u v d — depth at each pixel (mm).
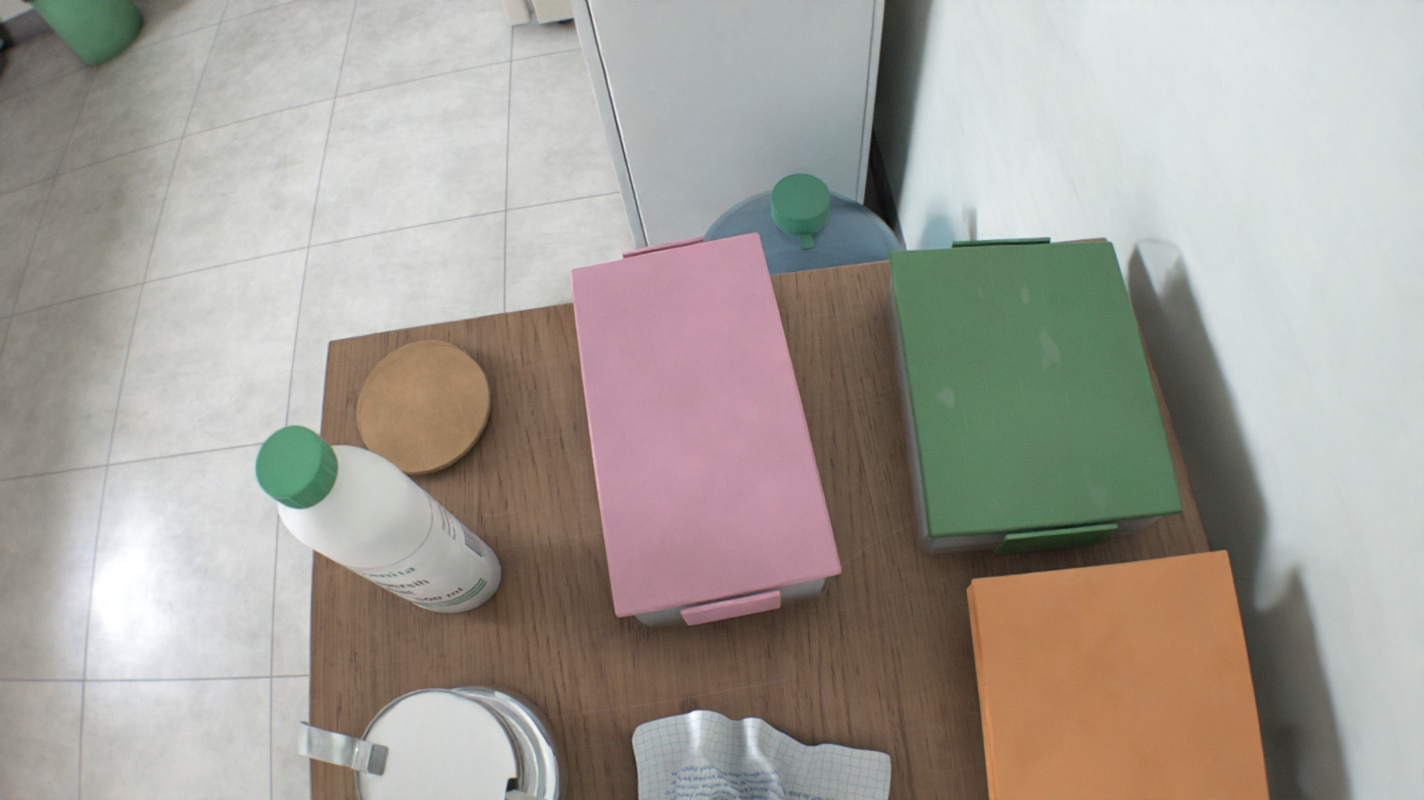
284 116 1703
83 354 1491
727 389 458
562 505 512
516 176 1567
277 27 1843
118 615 1260
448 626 485
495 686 458
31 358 1501
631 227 1304
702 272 489
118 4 1808
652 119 1093
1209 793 357
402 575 402
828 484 506
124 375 1460
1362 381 347
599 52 986
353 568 390
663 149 1148
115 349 1487
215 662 1220
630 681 466
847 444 515
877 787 426
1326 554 386
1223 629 389
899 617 470
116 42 1860
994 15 765
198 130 1719
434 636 483
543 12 1665
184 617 1253
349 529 351
